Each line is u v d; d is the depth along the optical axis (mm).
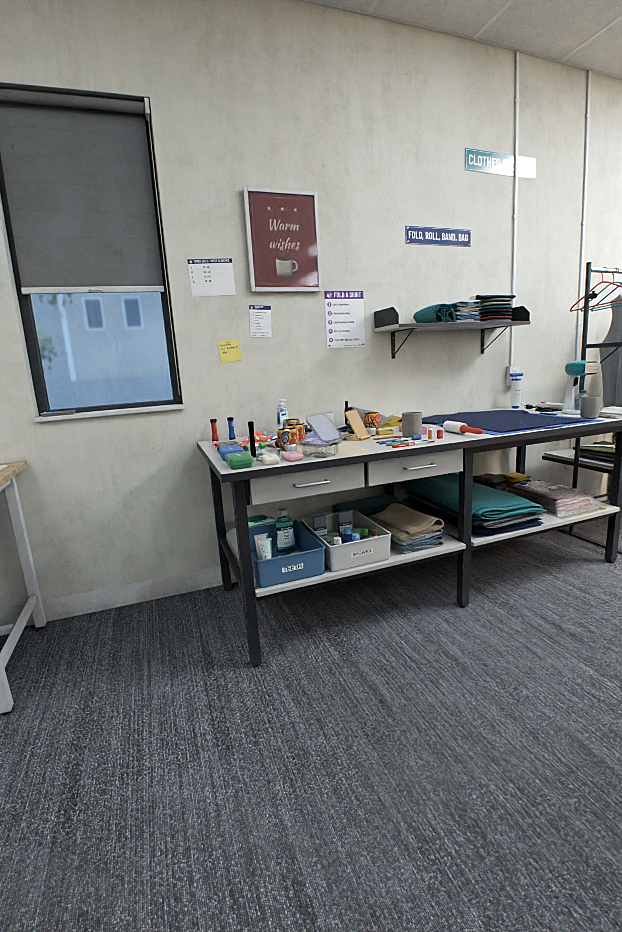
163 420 2026
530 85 2351
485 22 2068
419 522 1857
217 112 1863
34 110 1684
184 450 2083
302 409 2247
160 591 2164
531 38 2187
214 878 928
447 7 1966
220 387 2087
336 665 1600
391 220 2223
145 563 2118
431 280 2363
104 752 1272
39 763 1241
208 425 2100
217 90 1846
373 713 1366
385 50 2053
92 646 1795
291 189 2028
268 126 1943
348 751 1234
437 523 1853
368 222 2184
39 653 1763
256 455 1617
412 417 1782
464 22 2064
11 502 1805
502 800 1060
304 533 1831
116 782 1172
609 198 2683
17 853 992
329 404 2293
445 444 1657
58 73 1647
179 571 2183
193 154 1862
